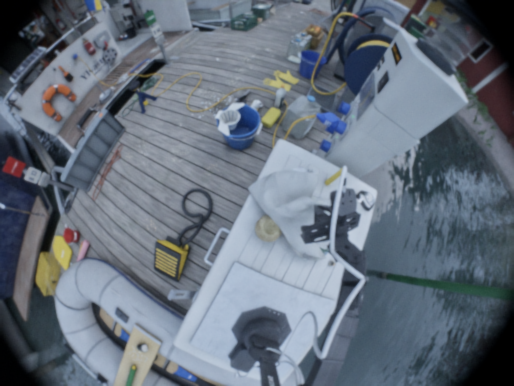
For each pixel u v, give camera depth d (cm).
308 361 119.1
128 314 66.8
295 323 49.7
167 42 185.1
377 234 157.6
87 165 109.5
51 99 107.8
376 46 51.7
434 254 147.3
